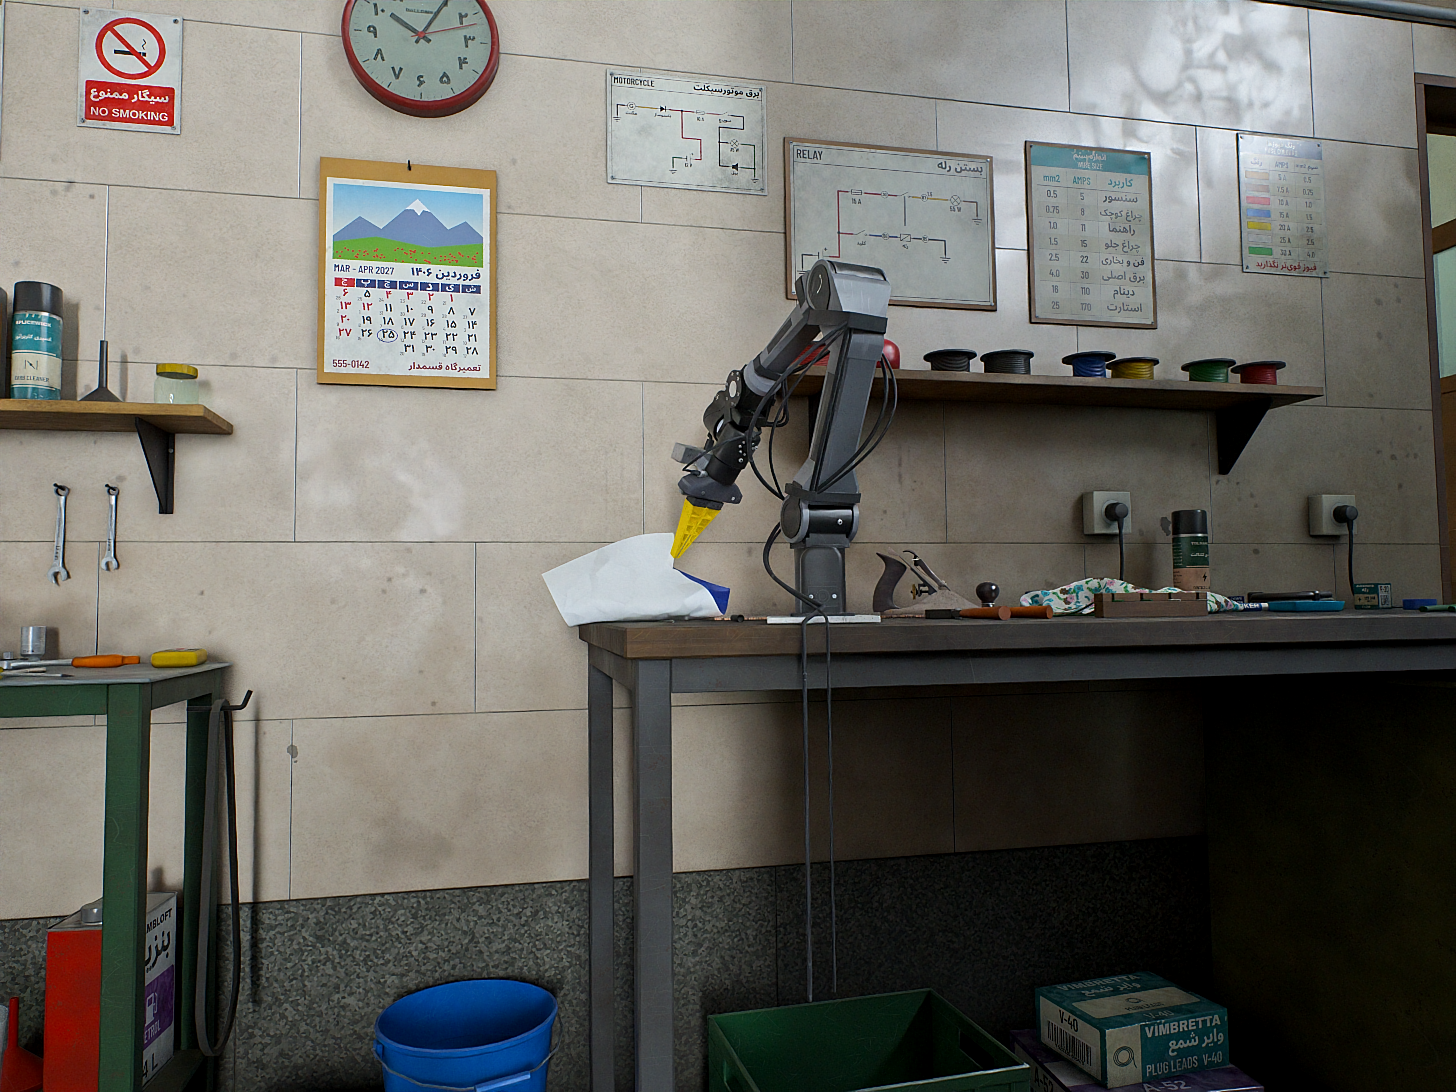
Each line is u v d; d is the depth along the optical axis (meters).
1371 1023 1.595
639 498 1.829
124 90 1.679
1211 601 1.592
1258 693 1.835
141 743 1.277
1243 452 2.113
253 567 1.680
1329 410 2.166
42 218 1.643
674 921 1.788
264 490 1.692
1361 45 2.244
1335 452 2.163
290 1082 1.638
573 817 1.769
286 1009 1.643
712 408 1.509
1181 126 2.129
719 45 1.915
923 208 1.981
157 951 1.472
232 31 1.725
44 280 1.638
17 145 1.642
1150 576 2.047
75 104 1.665
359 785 1.696
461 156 1.797
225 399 1.687
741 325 1.891
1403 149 2.252
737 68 1.921
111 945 1.252
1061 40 2.078
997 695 1.959
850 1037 1.667
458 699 1.739
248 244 1.710
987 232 2.008
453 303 1.762
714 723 1.833
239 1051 1.625
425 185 1.766
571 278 1.827
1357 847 1.621
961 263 1.992
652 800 1.109
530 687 1.766
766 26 1.939
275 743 1.671
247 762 1.660
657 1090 1.091
